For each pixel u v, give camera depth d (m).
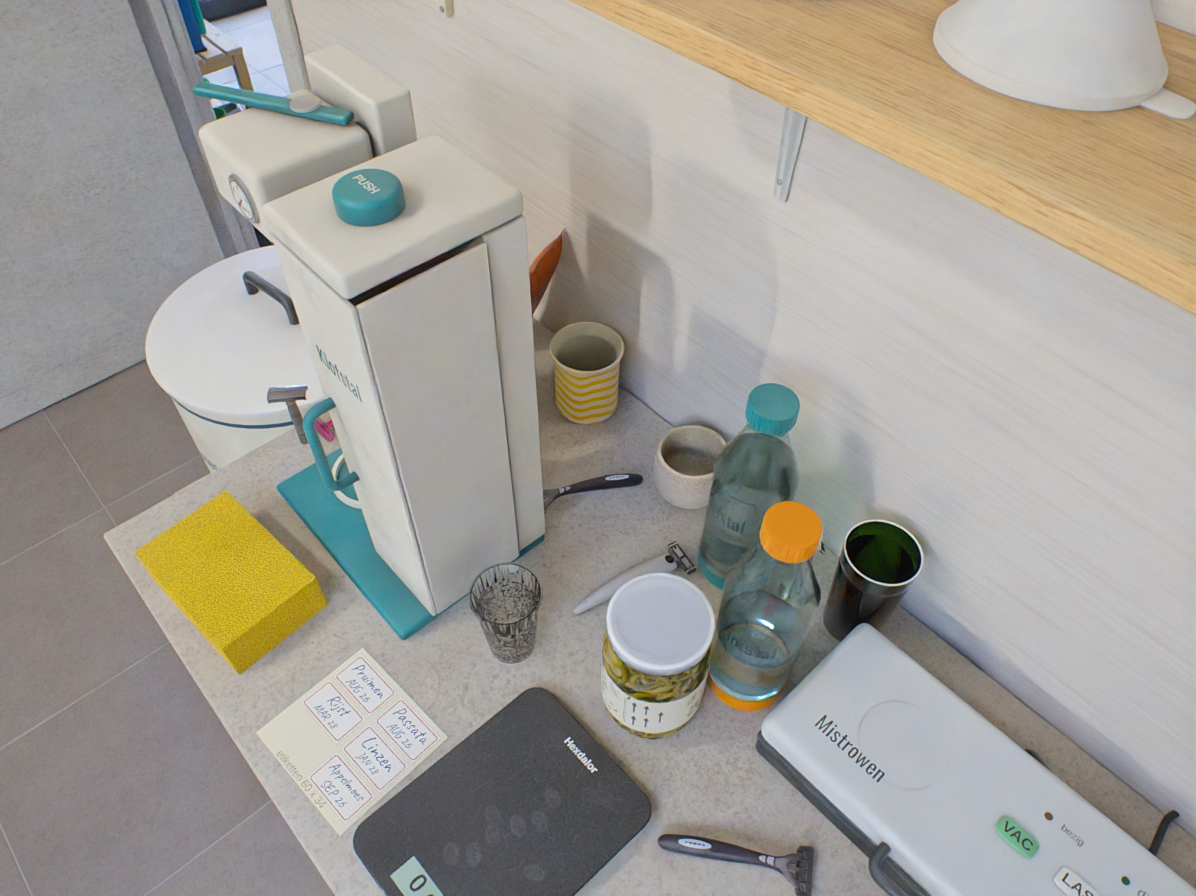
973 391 0.704
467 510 0.796
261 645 0.845
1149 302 0.556
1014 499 0.729
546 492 0.989
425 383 0.652
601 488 0.991
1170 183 0.355
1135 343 0.578
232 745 1.704
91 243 2.111
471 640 0.877
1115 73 0.387
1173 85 0.414
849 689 0.767
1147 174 0.359
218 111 2.739
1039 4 0.387
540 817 0.747
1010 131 0.378
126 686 1.777
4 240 1.963
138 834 1.586
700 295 0.908
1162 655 0.694
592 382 1.012
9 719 1.721
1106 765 0.809
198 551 0.872
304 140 0.651
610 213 0.952
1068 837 0.685
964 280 0.656
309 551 0.941
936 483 0.790
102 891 1.519
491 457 0.773
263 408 1.123
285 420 1.151
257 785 1.654
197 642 0.865
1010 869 0.668
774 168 0.741
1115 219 0.335
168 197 2.182
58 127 1.907
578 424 1.074
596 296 1.062
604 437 1.061
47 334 2.164
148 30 1.965
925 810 0.698
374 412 0.642
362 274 0.556
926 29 0.445
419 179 0.620
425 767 0.790
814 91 0.404
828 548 0.970
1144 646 0.703
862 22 0.448
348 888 0.720
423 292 0.596
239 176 0.638
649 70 0.792
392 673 0.850
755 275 0.829
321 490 0.971
